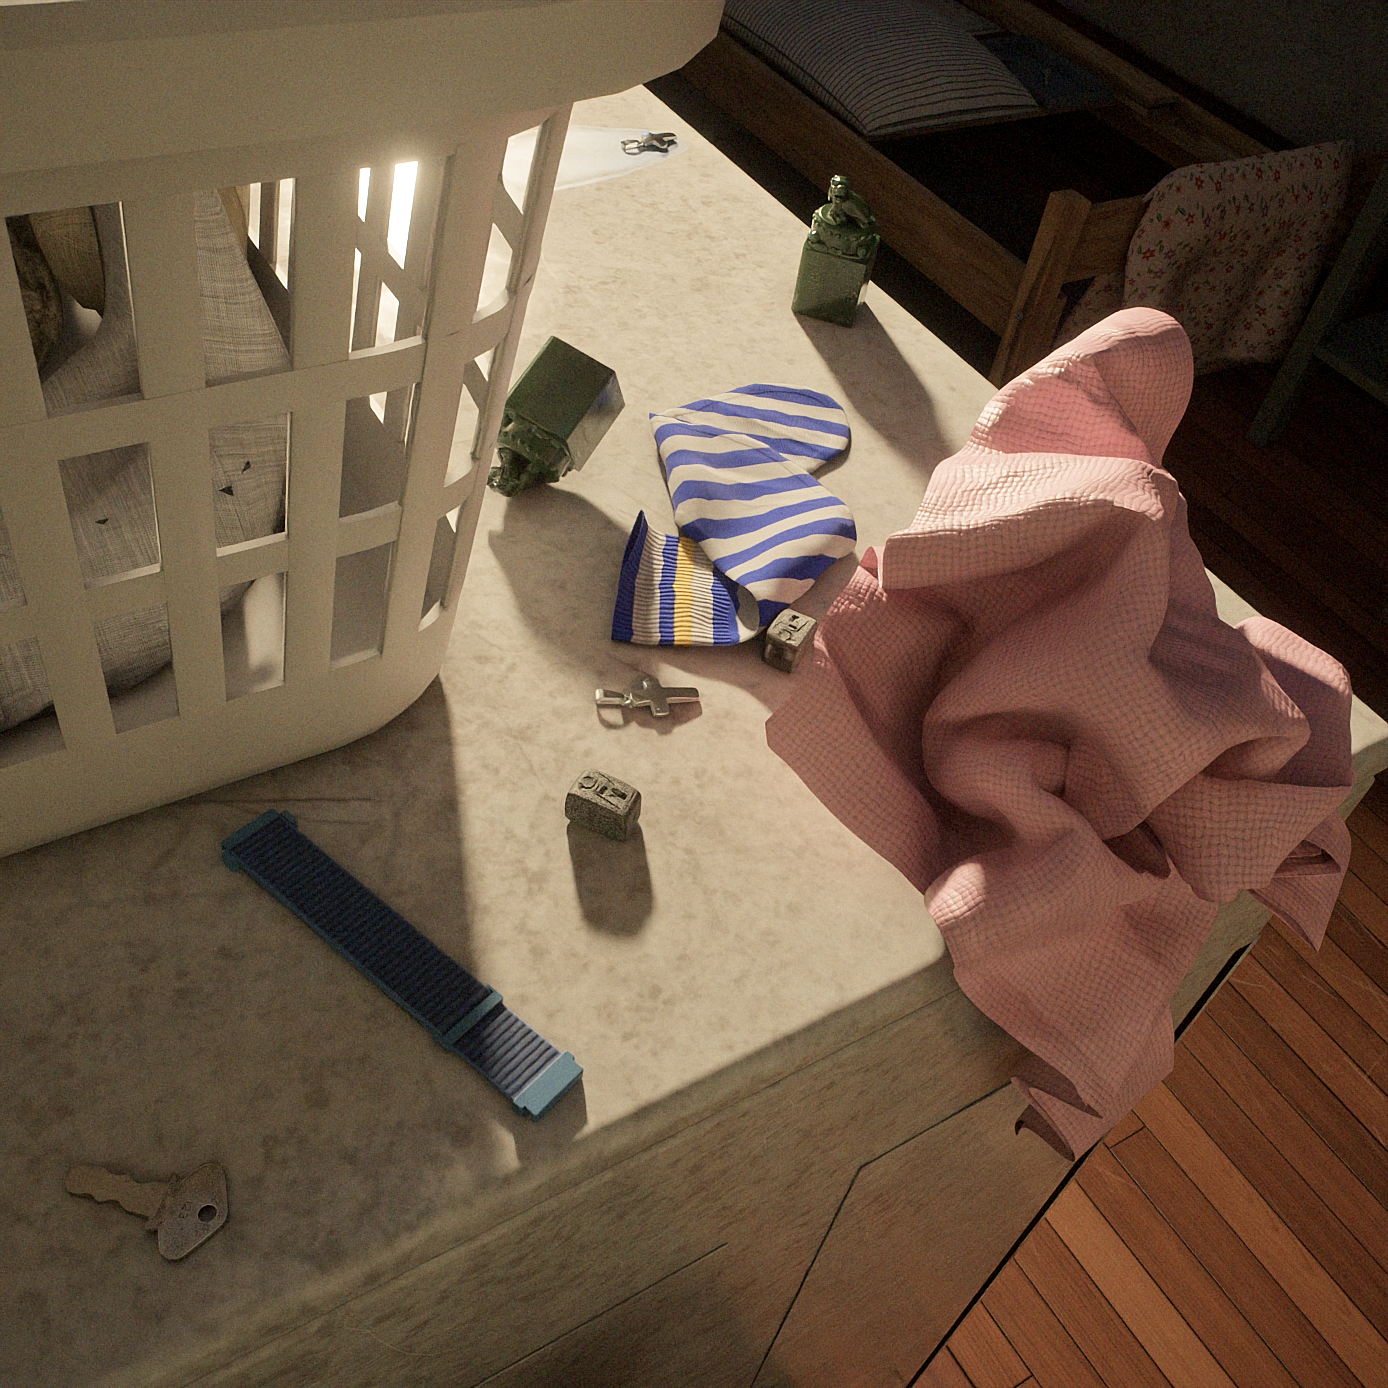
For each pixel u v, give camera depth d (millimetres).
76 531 448
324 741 436
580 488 563
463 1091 376
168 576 343
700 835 448
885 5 2621
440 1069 380
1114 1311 1362
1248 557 2253
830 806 435
